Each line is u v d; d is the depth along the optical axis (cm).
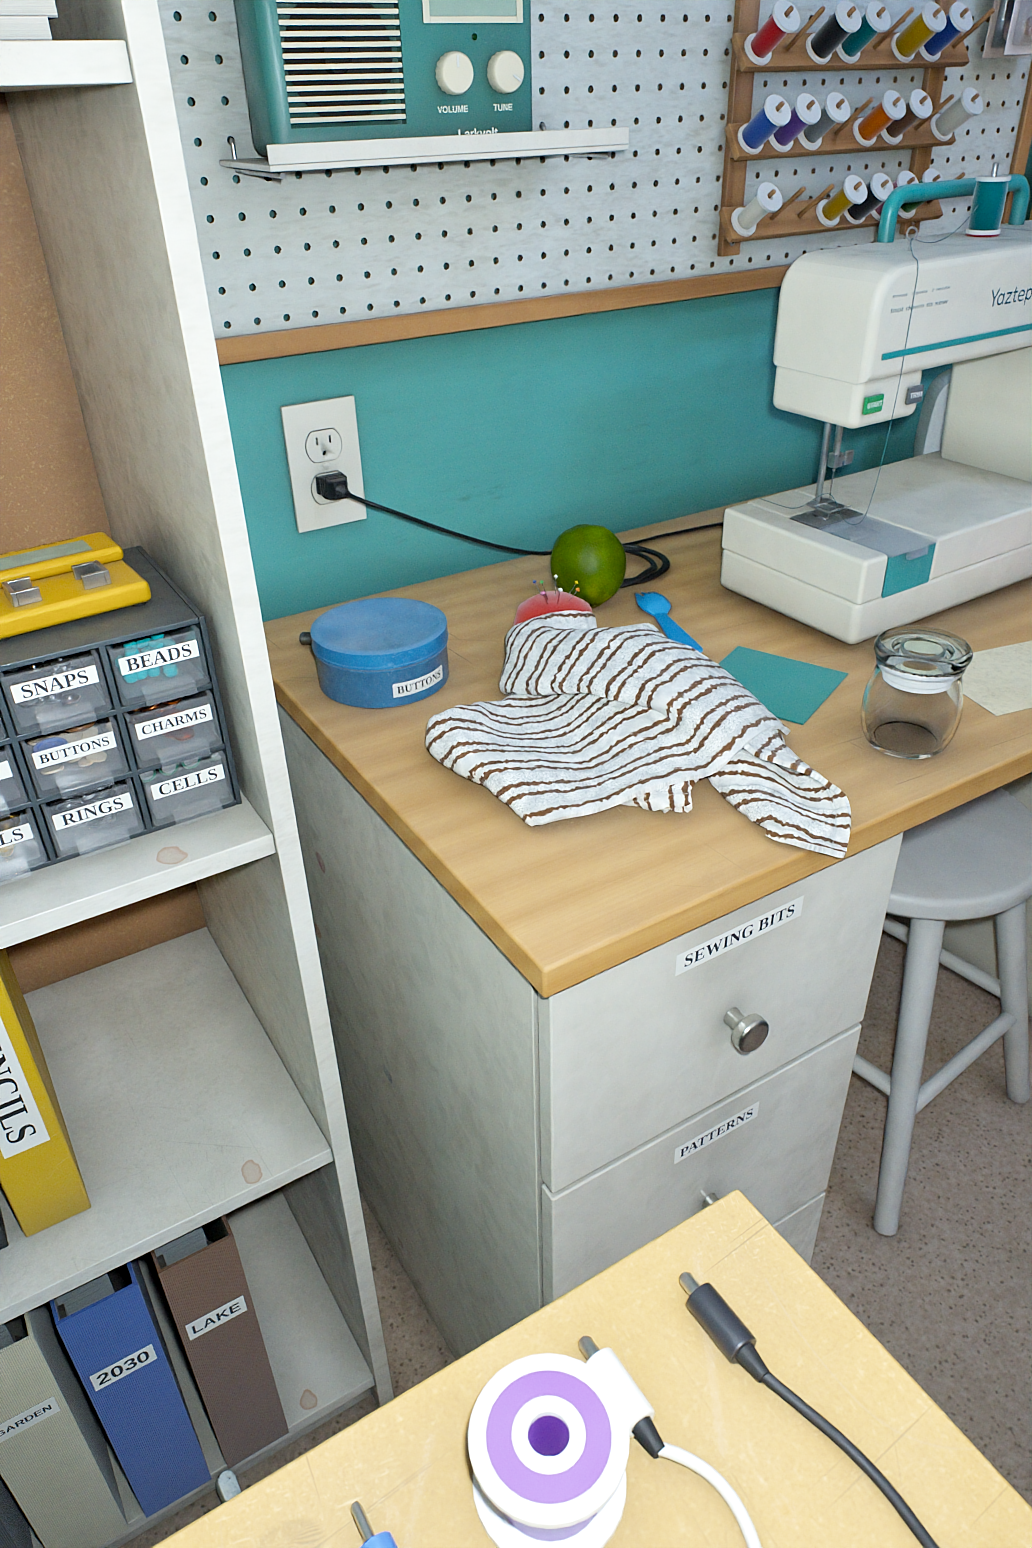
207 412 55.7
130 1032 100.1
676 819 71.9
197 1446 97.0
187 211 51.0
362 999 102.5
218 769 71.3
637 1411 34.0
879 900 78.9
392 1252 127.4
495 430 106.1
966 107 107.7
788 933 74.3
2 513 83.9
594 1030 67.3
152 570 72.7
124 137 51.6
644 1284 38.8
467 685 88.8
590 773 74.3
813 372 87.1
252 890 83.5
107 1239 82.0
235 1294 89.9
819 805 71.8
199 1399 106.8
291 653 94.7
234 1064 96.5
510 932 62.8
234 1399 96.7
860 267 81.9
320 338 89.6
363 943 95.8
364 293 90.6
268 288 86.3
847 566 88.7
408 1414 35.2
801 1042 82.7
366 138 76.8
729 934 70.3
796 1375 36.0
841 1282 122.8
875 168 112.8
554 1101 68.6
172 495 65.9
